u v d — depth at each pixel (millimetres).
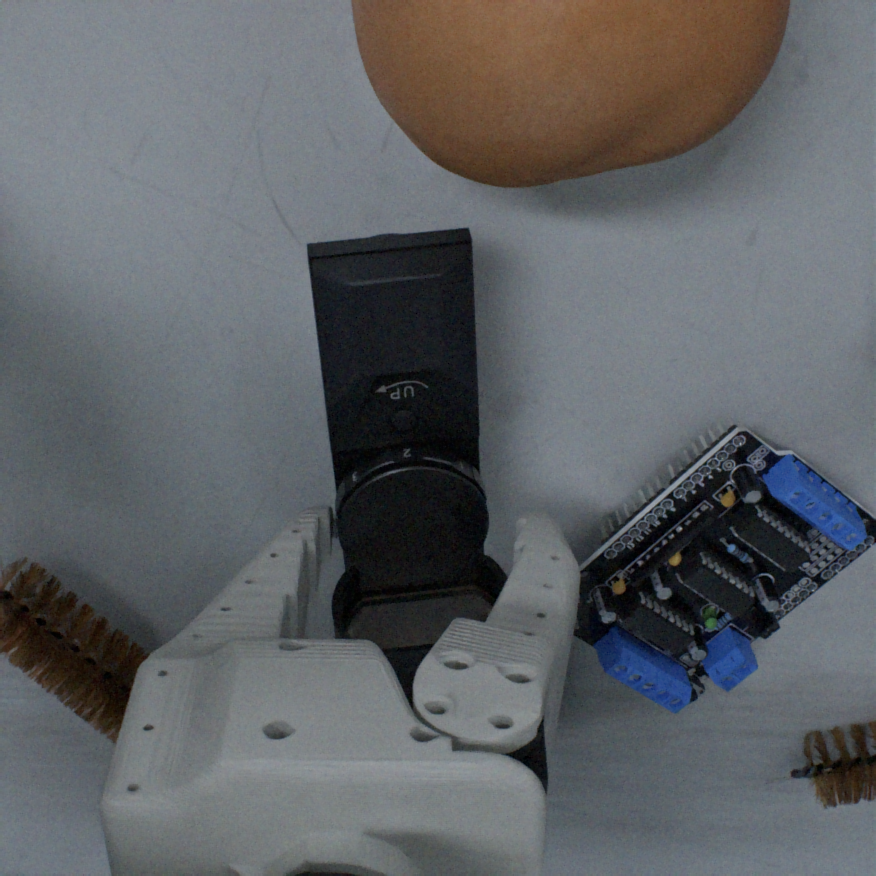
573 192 269
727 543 312
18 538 305
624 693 356
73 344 277
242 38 244
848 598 344
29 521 303
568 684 351
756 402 304
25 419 287
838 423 310
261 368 285
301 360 285
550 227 273
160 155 255
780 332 294
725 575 308
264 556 259
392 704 199
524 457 306
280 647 214
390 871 190
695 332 291
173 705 209
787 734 373
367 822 192
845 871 415
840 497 306
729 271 283
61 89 246
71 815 362
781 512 308
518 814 191
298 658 208
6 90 245
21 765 349
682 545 304
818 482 301
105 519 305
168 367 283
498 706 200
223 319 278
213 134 254
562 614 243
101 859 374
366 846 191
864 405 308
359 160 260
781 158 269
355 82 251
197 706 206
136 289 272
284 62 247
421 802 190
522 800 189
